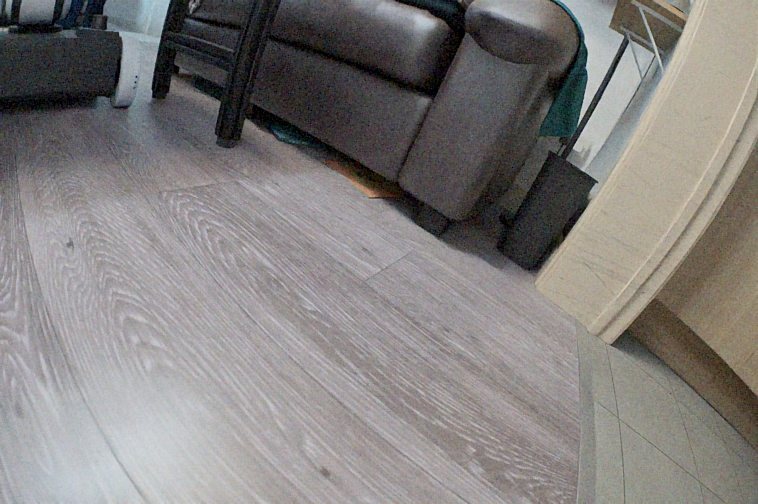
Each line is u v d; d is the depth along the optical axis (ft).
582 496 0.925
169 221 1.350
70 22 3.346
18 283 0.723
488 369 1.406
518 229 2.637
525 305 2.127
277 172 2.282
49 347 0.656
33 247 0.857
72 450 0.504
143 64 4.012
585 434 1.235
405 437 0.962
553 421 1.258
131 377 0.741
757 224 1.536
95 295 0.874
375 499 0.754
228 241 1.420
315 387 0.998
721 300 1.873
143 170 1.596
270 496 0.663
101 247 1.040
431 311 1.616
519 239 2.658
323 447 0.835
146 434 0.644
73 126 1.664
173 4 2.210
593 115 3.528
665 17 1.501
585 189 2.227
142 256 1.112
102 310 0.848
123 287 0.959
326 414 0.931
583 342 2.018
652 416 1.582
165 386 0.774
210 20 3.037
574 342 1.981
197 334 0.964
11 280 0.712
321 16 2.126
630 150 1.808
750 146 1.203
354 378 1.092
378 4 1.924
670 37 1.693
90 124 1.783
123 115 2.116
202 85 3.888
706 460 1.346
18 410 0.478
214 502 0.593
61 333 0.710
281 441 0.801
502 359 1.510
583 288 2.226
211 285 1.163
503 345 1.615
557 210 2.398
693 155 1.510
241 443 0.748
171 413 0.723
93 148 1.556
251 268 1.340
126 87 2.002
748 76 1.049
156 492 0.545
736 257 1.723
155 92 2.681
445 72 2.172
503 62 1.727
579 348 1.918
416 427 1.010
